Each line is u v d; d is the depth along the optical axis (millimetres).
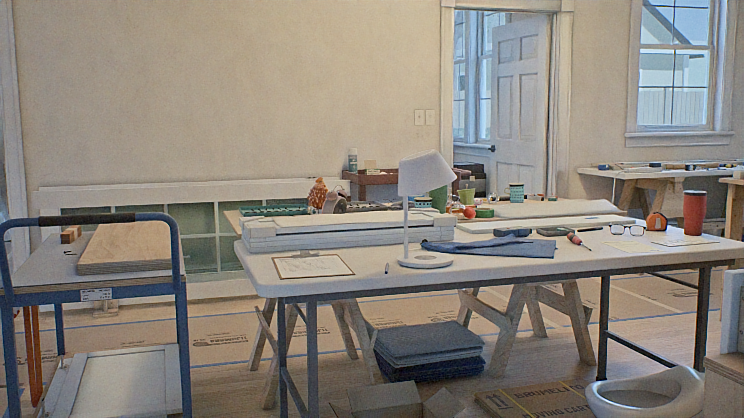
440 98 5216
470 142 7367
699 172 5234
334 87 4978
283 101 4884
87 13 4444
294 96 4902
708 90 6036
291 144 4939
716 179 6082
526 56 5866
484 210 3081
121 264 2218
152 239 2603
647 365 3398
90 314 4345
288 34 4834
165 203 4421
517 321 3235
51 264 2354
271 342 2893
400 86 5122
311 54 4899
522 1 5306
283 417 2746
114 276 2171
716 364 1123
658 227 2816
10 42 4318
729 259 2513
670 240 2594
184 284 2194
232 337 3874
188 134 4723
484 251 2391
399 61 5095
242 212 3198
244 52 4762
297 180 4948
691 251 2415
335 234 2518
